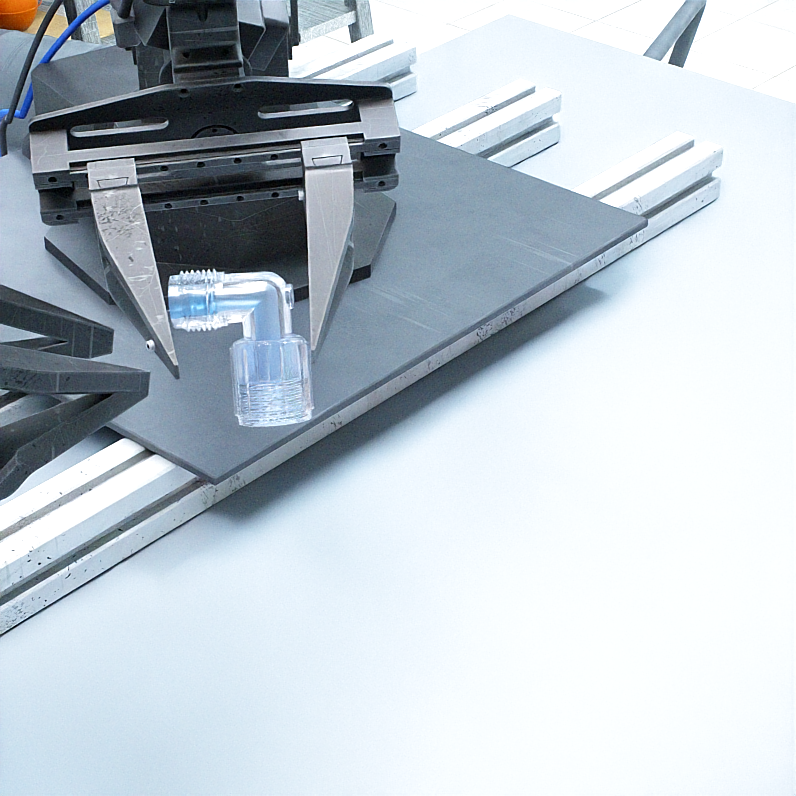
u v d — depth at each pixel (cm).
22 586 92.7
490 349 114.8
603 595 94.7
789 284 121.7
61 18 312.1
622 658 90.7
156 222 111.1
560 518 100.2
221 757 84.9
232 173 79.1
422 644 91.5
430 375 112.3
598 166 136.4
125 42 82.5
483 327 114.9
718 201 131.7
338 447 105.9
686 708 87.7
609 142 139.8
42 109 125.7
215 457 96.9
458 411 109.0
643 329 116.9
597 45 155.7
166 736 86.1
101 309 109.7
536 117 136.3
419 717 87.2
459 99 146.4
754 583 95.5
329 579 95.8
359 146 77.5
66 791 83.1
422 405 109.5
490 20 372.3
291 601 94.3
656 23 370.9
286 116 78.5
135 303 73.6
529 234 117.6
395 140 77.5
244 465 96.8
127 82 124.1
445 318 108.8
